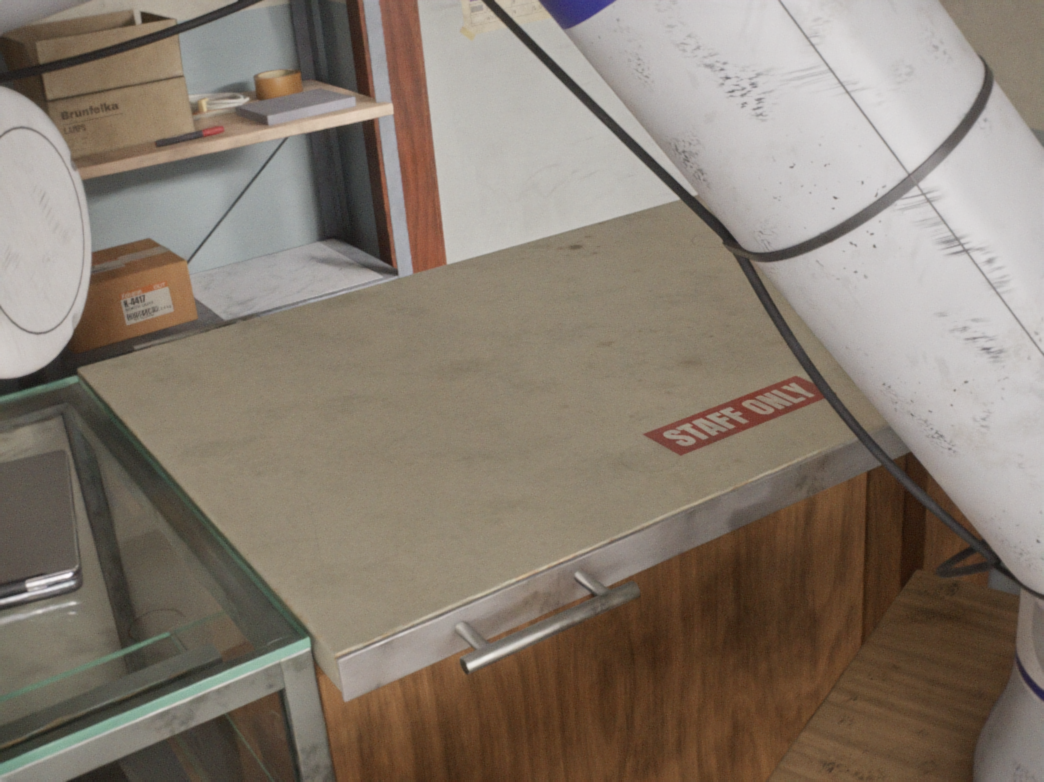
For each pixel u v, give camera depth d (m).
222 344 1.315
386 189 2.925
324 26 2.958
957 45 0.481
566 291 1.375
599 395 1.133
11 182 0.429
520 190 3.411
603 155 3.523
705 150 0.486
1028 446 0.517
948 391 0.513
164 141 2.461
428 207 2.999
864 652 1.075
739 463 1.000
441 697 1.297
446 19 3.139
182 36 2.809
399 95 2.870
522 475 1.011
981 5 1.450
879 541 1.602
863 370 0.532
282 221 3.071
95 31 2.597
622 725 1.459
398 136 2.900
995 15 1.439
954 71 0.475
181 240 2.951
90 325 2.558
